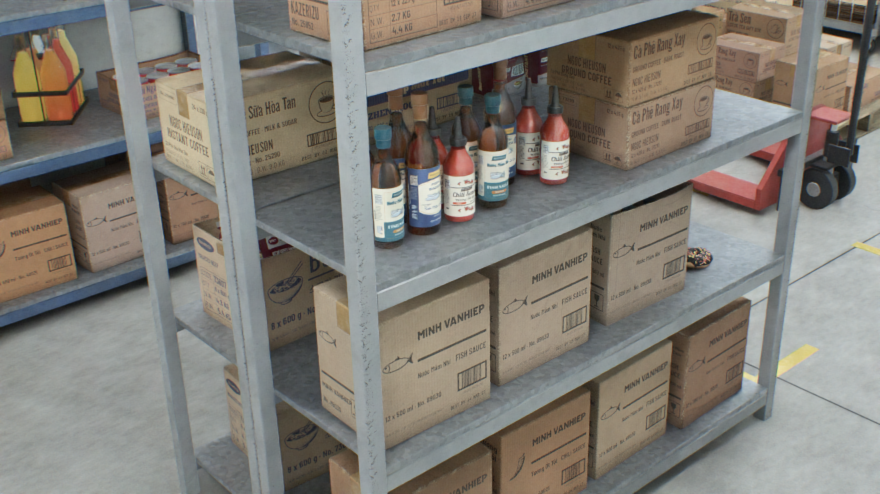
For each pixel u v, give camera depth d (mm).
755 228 4533
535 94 3028
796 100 2873
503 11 2085
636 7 2272
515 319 2426
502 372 2455
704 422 3088
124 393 3482
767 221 4594
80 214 3886
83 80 4311
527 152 2458
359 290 1995
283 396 2454
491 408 2391
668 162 2552
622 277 2682
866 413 3324
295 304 2631
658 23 2523
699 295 2844
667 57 2487
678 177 2574
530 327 2471
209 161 2435
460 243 2174
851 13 6821
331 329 2267
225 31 2106
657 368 2899
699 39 2552
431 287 2122
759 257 3038
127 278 4032
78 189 3921
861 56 4403
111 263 4019
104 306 4006
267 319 2583
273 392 2482
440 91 2779
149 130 3902
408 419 2272
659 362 2897
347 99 1838
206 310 2790
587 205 2374
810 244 4389
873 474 3057
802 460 3119
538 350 2519
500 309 2380
